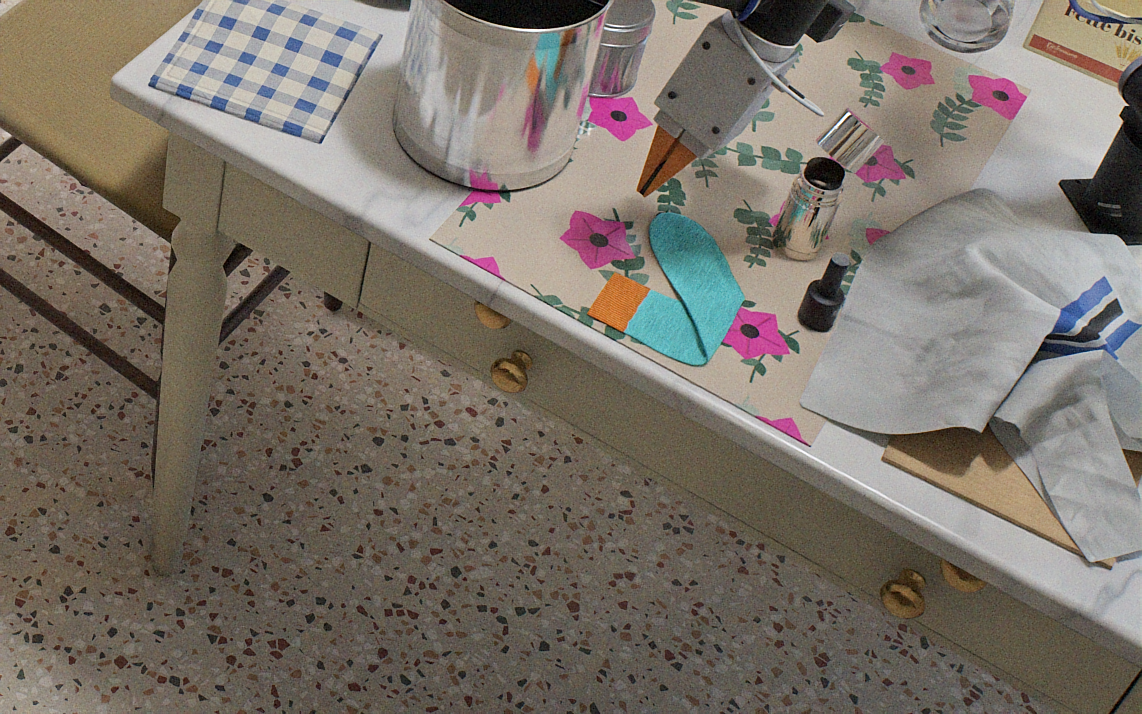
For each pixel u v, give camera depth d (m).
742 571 2.289
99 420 2.419
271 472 2.369
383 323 1.743
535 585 2.262
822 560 1.547
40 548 2.271
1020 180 1.688
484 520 2.329
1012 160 1.707
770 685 2.174
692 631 2.223
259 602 2.228
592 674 2.175
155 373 2.480
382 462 2.388
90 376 2.472
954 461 1.443
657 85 1.760
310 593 2.240
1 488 2.334
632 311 1.544
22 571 2.246
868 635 2.230
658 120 1.544
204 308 1.921
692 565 2.292
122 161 2.109
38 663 2.156
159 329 2.537
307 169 1.660
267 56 1.762
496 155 1.615
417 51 1.612
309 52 1.763
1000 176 1.691
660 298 1.556
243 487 2.350
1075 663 1.438
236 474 2.364
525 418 2.450
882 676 2.189
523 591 2.255
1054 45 1.806
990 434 1.464
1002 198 1.670
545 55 1.546
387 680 2.158
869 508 1.431
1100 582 1.372
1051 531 1.398
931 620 1.506
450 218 1.618
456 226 1.612
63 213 2.692
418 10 1.597
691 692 2.163
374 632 2.204
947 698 2.172
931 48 1.818
